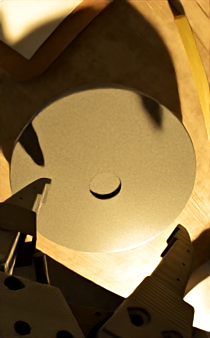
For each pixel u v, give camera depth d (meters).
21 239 0.080
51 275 1.467
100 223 0.133
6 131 0.120
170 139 0.113
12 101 0.112
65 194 0.122
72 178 0.118
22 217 0.076
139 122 0.108
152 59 0.110
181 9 0.097
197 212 0.160
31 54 0.099
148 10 0.097
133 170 0.119
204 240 0.176
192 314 0.051
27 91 0.111
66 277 1.488
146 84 0.116
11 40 0.094
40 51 0.100
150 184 0.124
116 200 0.127
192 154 0.118
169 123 0.109
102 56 0.107
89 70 0.110
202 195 0.154
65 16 0.092
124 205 0.129
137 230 0.139
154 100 0.103
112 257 0.173
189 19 0.100
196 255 0.184
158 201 0.130
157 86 0.117
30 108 0.115
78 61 0.107
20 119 0.118
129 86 0.112
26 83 0.109
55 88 0.112
